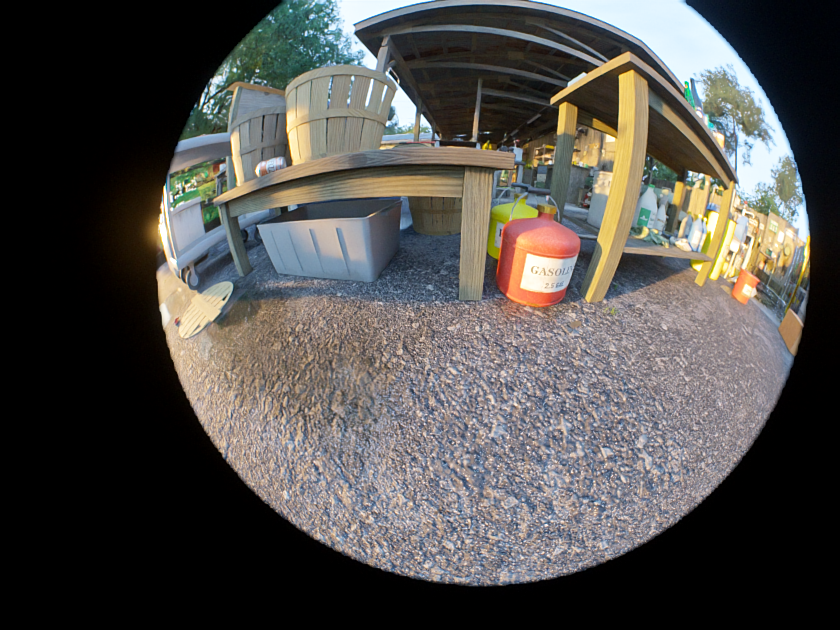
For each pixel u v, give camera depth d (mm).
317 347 310
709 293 655
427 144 11603
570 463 167
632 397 261
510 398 295
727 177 410
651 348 380
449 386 310
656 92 282
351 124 383
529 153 7504
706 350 305
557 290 540
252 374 156
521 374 347
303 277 540
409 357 358
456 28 1337
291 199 373
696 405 166
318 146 353
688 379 245
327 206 736
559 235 494
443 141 2375
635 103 299
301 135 309
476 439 219
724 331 347
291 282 495
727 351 253
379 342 378
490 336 443
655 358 344
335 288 525
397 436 201
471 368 355
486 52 2367
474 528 71
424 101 4119
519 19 1267
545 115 5134
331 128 346
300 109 259
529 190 567
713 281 831
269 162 324
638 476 97
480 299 568
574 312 542
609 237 499
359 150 459
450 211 1013
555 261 487
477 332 451
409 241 959
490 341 428
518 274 537
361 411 221
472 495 127
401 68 2093
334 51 2504
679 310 531
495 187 2695
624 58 224
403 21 1099
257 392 133
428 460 174
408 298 542
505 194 3679
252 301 335
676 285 739
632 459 135
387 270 674
